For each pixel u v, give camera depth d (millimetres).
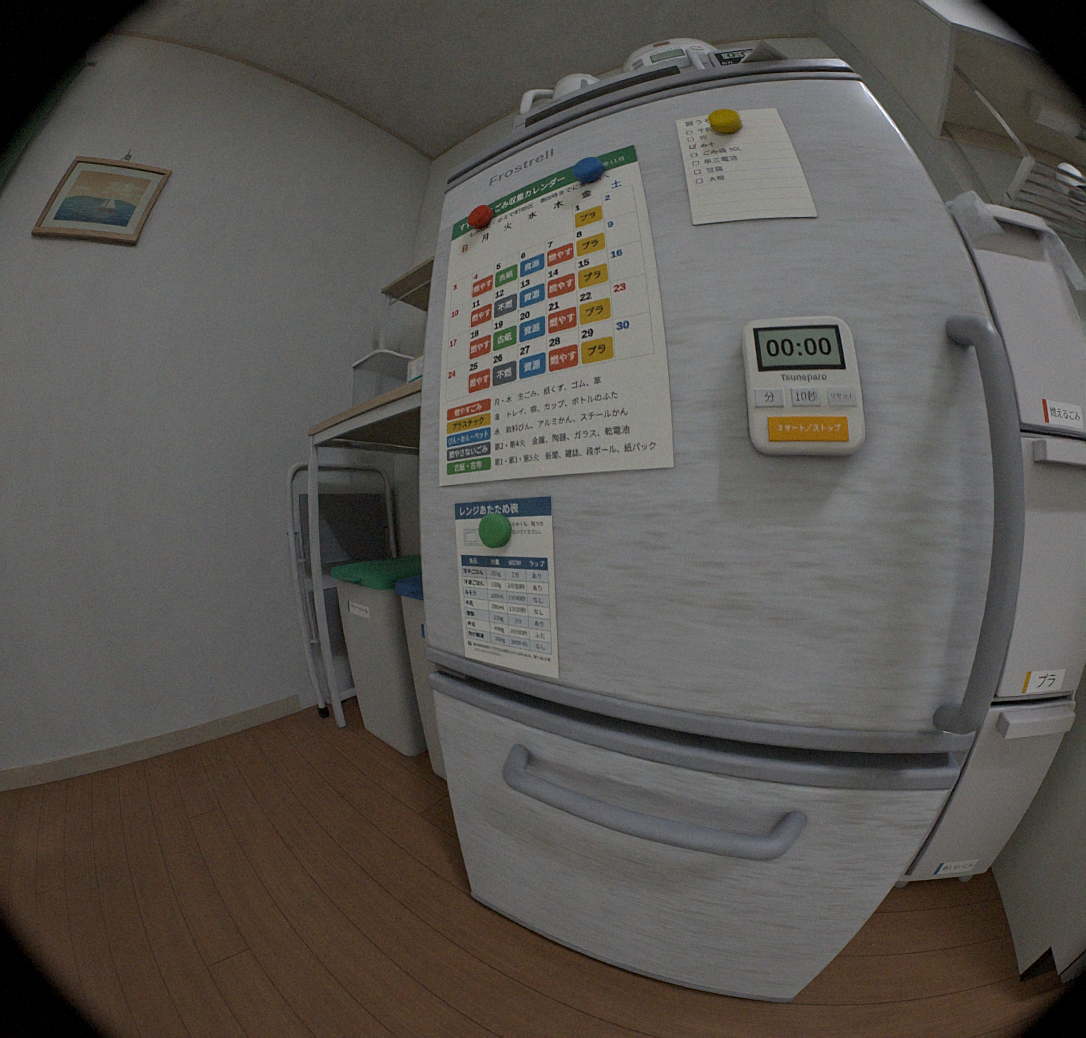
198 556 723
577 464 263
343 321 1050
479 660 329
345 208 927
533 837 318
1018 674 223
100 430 442
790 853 191
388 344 1229
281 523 950
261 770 645
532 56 647
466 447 316
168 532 644
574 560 271
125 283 390
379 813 612
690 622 231
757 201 174
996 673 100
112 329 403
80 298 281
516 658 304
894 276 140
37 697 239
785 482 196
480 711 335
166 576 638
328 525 1054
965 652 137
